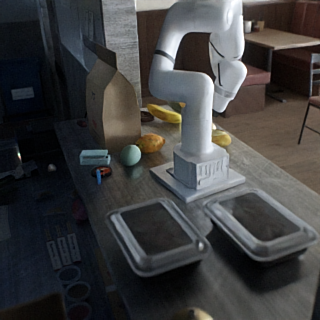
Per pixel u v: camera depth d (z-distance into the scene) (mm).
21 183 1565
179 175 1062
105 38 1487
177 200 1010
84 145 1341
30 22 3921
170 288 738
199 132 1006
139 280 760
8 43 3930
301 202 979
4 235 1260
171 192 1046
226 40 1106
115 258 820
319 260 790
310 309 681
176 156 1050
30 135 1698
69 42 2381
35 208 1399
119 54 1531
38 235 1257
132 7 1474
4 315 670
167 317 678
